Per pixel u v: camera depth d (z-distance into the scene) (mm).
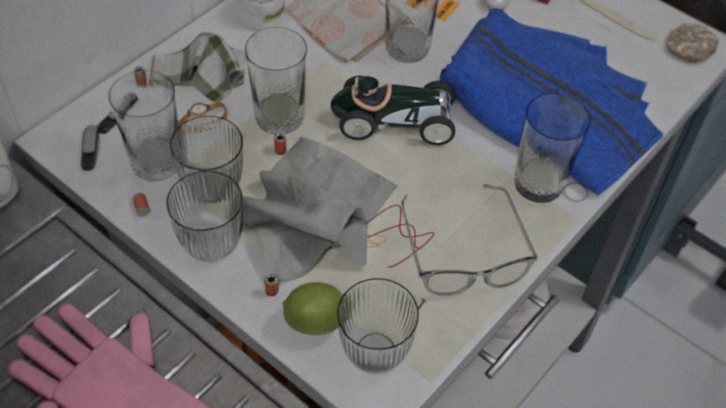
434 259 1133
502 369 1825
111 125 1234
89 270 1087
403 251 1138
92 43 1240
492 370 1164
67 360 1017
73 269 1087
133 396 978
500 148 1246
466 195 1195
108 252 1096
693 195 2067
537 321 1211
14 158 1243
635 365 2058
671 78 1339
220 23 1369
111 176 1190
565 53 1322
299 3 1380
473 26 1388
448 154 1235
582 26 1398
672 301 2163
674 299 2166
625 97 1282
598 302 1896
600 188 1187
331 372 1037
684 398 2015
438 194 1194
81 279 1074
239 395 1000
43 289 1069
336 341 1061
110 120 1239
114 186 1180
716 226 2299
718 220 2311
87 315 1047
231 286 1099
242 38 1352
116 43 1276
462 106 1289
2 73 1149
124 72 1301
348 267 1121
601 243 1997
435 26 1385
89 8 1202
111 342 1015
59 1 1157
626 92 1294
